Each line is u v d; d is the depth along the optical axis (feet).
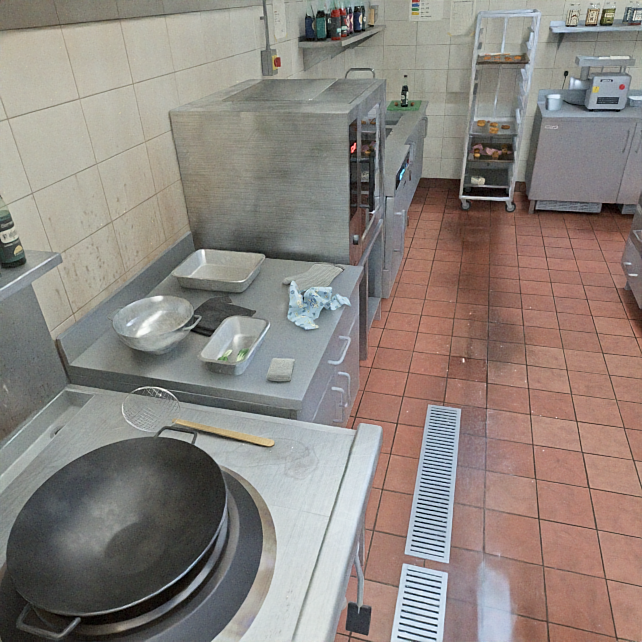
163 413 5.119
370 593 6.064
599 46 14.787
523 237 14.309
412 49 16.064
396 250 10.644
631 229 11.093
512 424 8.280
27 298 4.919
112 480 4.015
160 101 6.836
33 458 4.687
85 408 5.230
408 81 16.556
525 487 7.242
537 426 8.221
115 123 6.037
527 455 7.733
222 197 7.467
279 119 6.673
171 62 6.980
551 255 13.305
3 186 4.686
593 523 6.715
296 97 7.150
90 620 3.136
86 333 5.783
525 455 7.734
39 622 3.213
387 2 15.599
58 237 5.383
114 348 5.815
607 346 9.927
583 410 8.485
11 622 3.285
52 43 5.039
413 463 7.686
